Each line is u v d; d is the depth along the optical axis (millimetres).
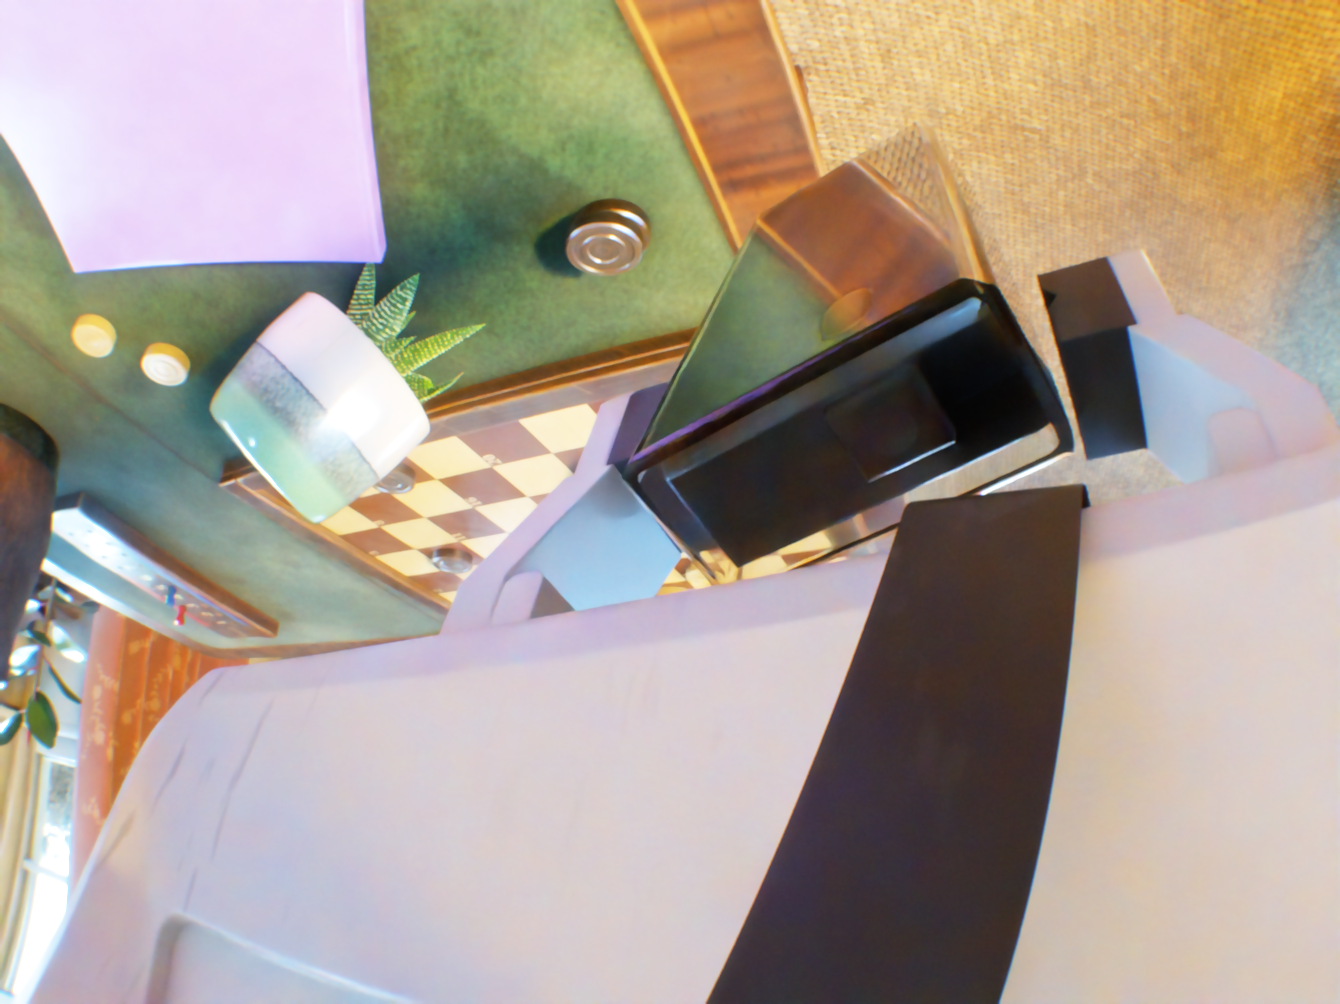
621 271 316
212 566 651
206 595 673
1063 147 1043
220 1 187
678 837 51
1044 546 50
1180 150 989
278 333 291
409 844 62
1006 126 1026
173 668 1396
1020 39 877
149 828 83
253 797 77
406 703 75
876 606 53
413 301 354
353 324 293
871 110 1033
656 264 335
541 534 98
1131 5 773
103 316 342
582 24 229
